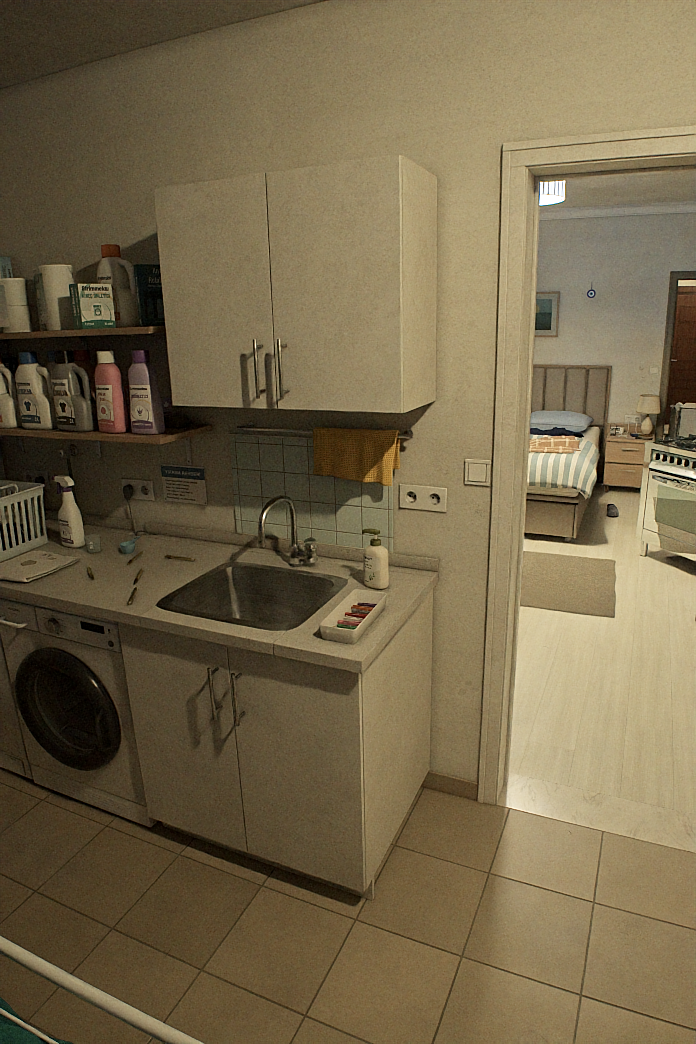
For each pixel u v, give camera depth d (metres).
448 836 2.251
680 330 10.178
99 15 1.864
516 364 1.920
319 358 1.836
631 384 6.604
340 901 1.998
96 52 2.131
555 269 6.589
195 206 1.859
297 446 2.302
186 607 2.109
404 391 1.787
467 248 1.890
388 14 1.788
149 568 2.304
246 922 1.929
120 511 2.752
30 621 2.222
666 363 6.407
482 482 2.065
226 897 2.019
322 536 2.365
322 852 1.937
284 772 1.904
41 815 2.373
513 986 1.706
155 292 2.157
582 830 2.252
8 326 2.375
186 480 2.552
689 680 3.166
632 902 1.950
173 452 2.546
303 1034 1.597
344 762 1.799
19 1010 1.649
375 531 2.042
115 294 2.267
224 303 1.910
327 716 1.776
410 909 1.963
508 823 2.299
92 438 2.298
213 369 1.989
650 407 6.361
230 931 1.901
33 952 1.821
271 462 2.365
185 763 2.074
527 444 2.097
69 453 2.781
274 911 1.966
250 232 1.813
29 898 2.009
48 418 2.414
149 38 2.048
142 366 2.181
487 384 1.980
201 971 1.774
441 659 2.316
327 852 1.928
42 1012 1.646
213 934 1.888
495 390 1.975
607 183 5.117
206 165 2.149
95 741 2.317
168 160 2.201
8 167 2.492
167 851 2.206
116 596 2.070
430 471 2.134
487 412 2.004
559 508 5.091
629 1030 1.570
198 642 1.896
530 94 1.706
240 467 2.426
